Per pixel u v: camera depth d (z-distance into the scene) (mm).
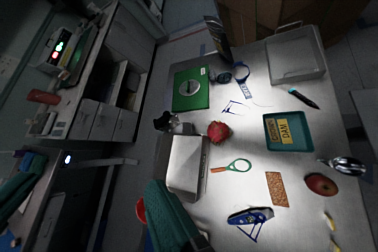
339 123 384
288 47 515
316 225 342
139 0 1786
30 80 1425
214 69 644
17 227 959
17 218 1000
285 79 483
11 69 1313
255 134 473
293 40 518
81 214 1766
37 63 1371
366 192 865
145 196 127
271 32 902
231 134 511
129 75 2008
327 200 348
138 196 1629
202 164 464
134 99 2086
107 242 1619
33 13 1470
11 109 1304
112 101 1676
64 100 1374
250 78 548
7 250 921
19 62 1361
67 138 1193
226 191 458
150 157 1735
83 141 1830
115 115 1612
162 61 2263
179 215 92
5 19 1300
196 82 639
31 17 1455
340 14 885
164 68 2180
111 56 1796
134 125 1854
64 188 1627
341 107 1051
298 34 502
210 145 534
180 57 2090
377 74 1018
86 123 1333
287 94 468
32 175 81
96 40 1513
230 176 467
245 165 457
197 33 2089
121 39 1740
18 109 1343
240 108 527
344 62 1133
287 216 371
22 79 1376
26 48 1411
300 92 452
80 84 1319
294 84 468
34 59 1459
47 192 956
